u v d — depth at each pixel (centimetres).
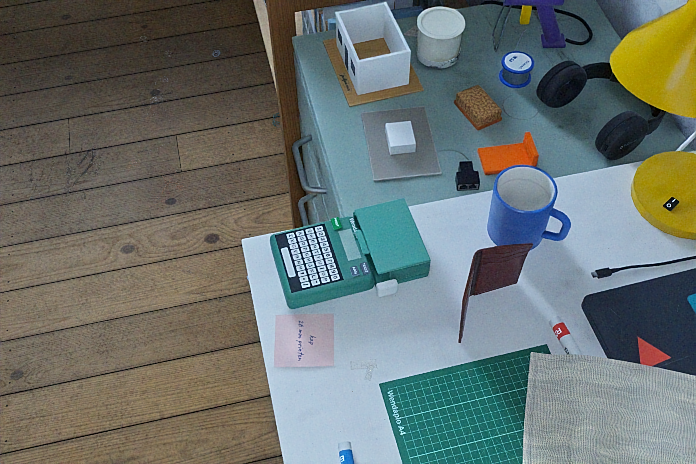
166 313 193.4
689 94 74.5
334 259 107.5
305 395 99.9
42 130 229.9
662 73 75.1
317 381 101.0
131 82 240.6
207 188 215.8
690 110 75.2
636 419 95.1
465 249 112.1
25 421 178.1
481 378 100.3
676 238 112.3
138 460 172.2
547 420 96.4
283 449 95.9
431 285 108.8
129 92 238.1
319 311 106.9
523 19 137.6
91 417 178.3
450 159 127.2
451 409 98.0
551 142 128.7
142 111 233.4
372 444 96.0
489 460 94.2
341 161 127.5
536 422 96.3
